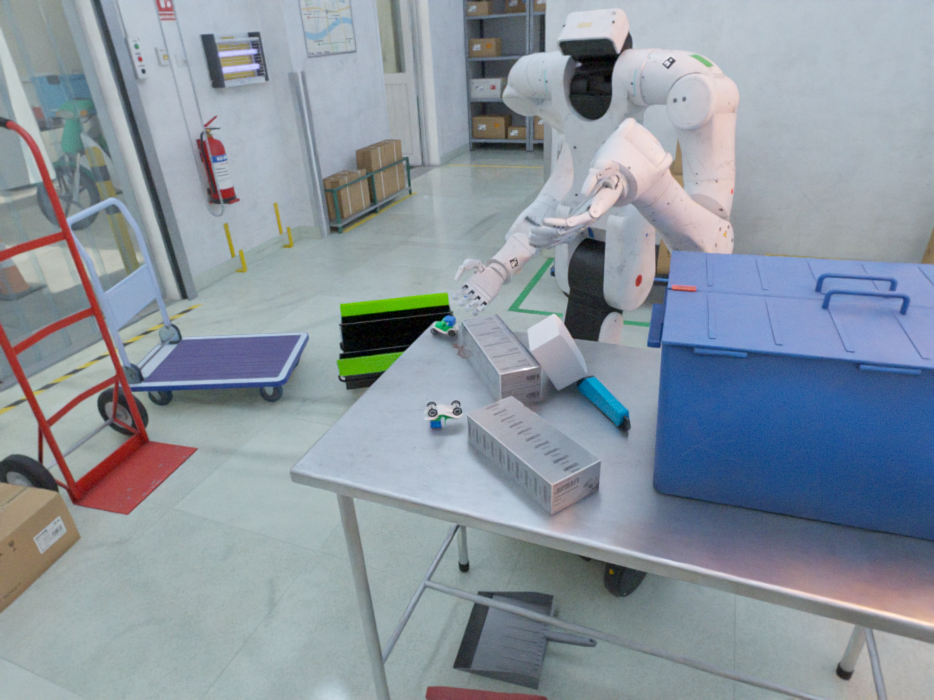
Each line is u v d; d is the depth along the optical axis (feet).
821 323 2.553
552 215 5.059
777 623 5.142
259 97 13.739
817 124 10.464
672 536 2.702
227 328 11.063
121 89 10.513
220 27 12.430
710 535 2.695
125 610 5.634
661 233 3.669
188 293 12.290
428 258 13.844
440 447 3.370
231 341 9.426
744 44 10.324
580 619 5.282
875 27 9.580
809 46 10.004
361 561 3.724
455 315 11.015
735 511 2.815
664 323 2.635
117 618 5.559
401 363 4.248
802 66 10.164
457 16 22.805
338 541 6.253
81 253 7.508
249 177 13.790
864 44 9.728
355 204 16.585
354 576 3.774
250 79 13.013
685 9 10.407
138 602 5.707
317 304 11.822
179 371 8.654
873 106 10.056
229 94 12.900
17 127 6.092
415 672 4.930
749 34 10.233
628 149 2.897
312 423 8.190
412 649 5.115
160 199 11.359
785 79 10.337
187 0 11.601
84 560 6.215
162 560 6.157
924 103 9.790
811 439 2.528
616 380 3.891
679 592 5.472
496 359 3.710
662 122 11.361
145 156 11.133
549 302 11.295
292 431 8.050
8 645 5.369
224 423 8.308
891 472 2.488
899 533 2.623
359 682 4.881
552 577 5.698
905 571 2.467
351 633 5.284
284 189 14.971
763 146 10.924
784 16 9.944
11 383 9.654
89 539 6.479
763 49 10.257
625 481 3.039
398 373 4.126
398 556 6.030
